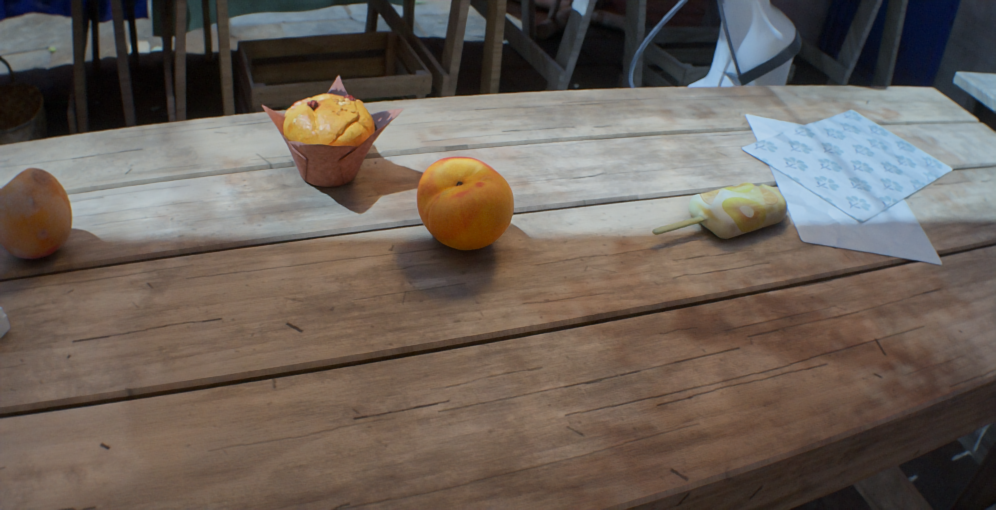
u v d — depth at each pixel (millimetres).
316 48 2278
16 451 453
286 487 470
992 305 714
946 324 679
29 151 724
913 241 784
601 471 510
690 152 865
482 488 489
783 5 3656
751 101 1005
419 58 2195
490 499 483
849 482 656
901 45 3105
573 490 496
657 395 570
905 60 3102
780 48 1088
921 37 2995
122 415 492
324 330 581
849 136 962
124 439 478
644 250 708
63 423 478
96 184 691
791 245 746
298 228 673
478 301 627
